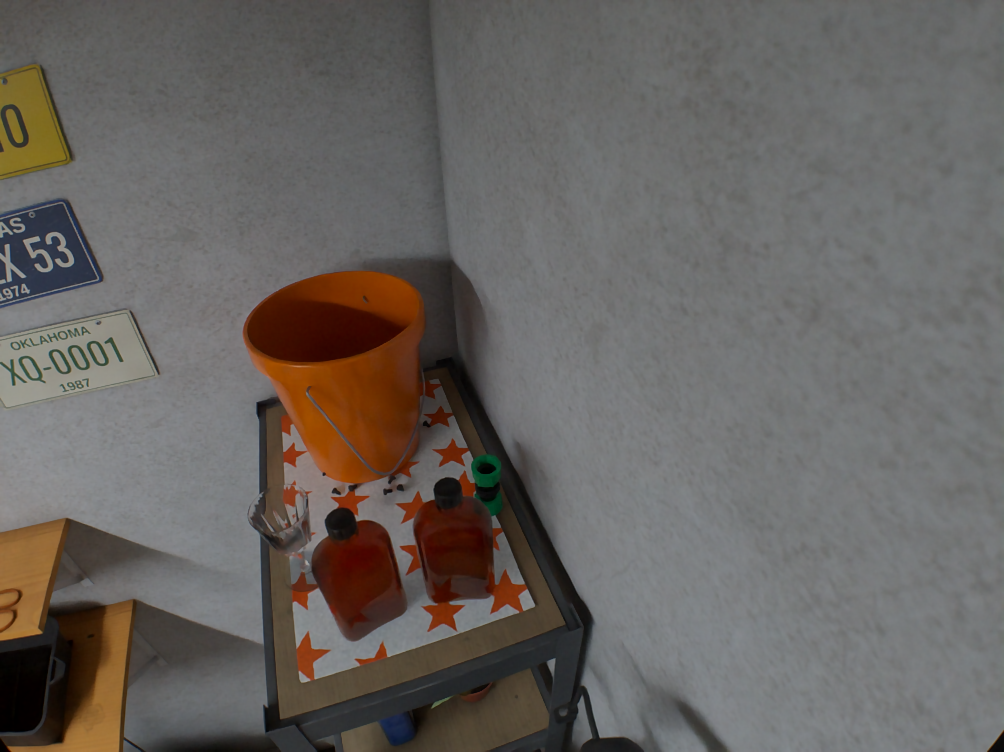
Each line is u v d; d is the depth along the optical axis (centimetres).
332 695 61.0
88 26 63.4
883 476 23.3
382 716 63.1
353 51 77.6
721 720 41.8
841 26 20.0
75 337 85.7
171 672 146.2
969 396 18.7
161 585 125.1
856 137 20.9
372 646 65.7
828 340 24.9
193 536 119.8
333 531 55.1
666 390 40.0
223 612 138.3
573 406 58.7
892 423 22.4
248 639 148.6
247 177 82.5
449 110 79.6
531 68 49.4
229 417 105.7
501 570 74.0
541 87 48.3
